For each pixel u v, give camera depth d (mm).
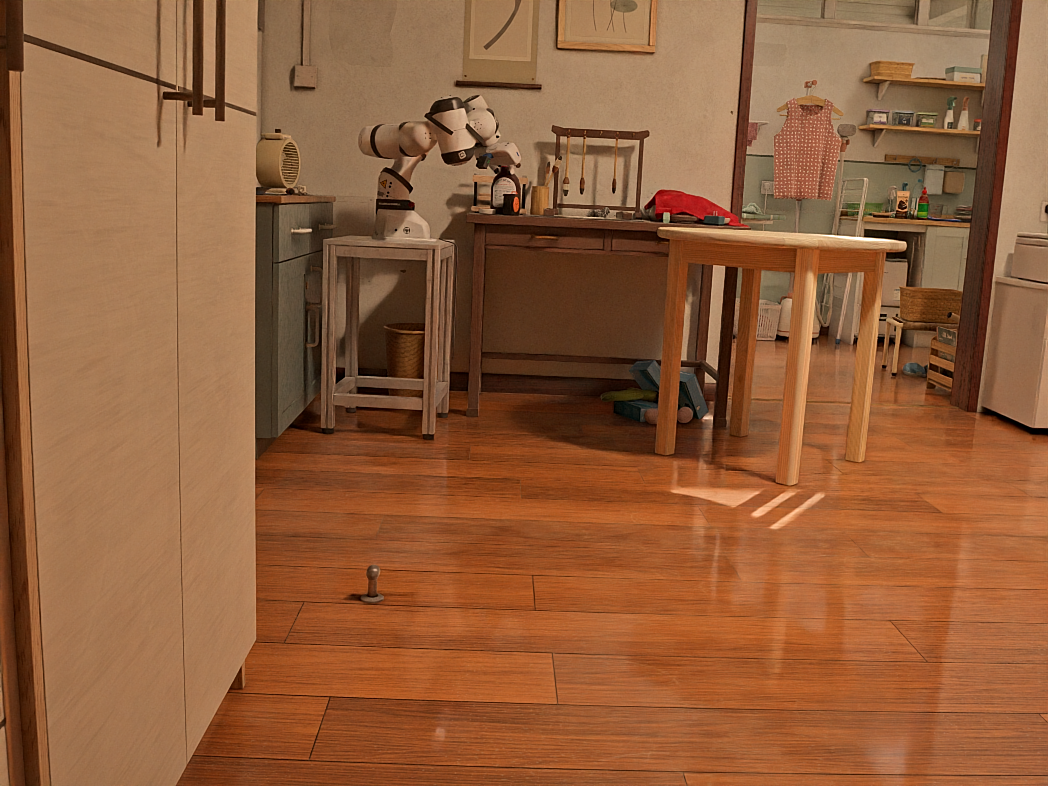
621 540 2588
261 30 4165
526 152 4302
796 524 2785
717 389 3965
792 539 2655
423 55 4221
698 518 2800
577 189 4335
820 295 7124
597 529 2666
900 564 2498
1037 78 4300
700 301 4369
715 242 3108
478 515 2736
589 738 1619
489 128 3353
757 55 6824
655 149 4314
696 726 1671
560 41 4205
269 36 4190
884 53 6843
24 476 832
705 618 2118
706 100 4283
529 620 2068
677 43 4239
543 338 4444
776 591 2286
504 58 4228
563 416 4040
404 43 4210
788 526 2764
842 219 6938
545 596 2198
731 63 4259
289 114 4248
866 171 6980
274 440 3428
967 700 1796
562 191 4335
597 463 3339
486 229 3831
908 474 3382
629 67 4251
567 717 1683
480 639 1968
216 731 1580
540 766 1531
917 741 1647
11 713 845
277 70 4215
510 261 4382
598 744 1602
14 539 838
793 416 3136
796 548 2585
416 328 4343
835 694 1803
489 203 4336
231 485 1517
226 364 1461
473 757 1547
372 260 4365
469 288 4397
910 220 6545
